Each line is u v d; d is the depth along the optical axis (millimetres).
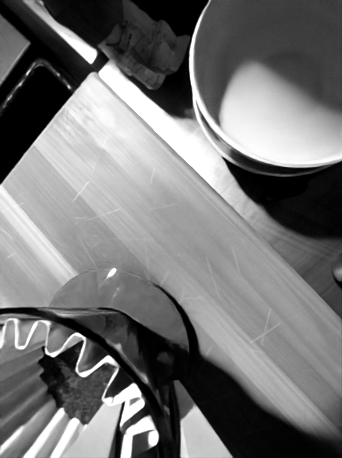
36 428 113
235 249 140
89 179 155
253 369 142
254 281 139
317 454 137
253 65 138
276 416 141
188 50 179
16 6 359
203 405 149
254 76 139
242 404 144
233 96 139
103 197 154
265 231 176
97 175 154
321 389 135
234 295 142
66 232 161
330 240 167
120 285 141
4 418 102
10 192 168
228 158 137
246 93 140
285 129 136
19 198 167
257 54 136
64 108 156
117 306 140
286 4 125
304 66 133
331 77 130
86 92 153
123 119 149
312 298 133
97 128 152
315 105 133
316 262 170
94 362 84
